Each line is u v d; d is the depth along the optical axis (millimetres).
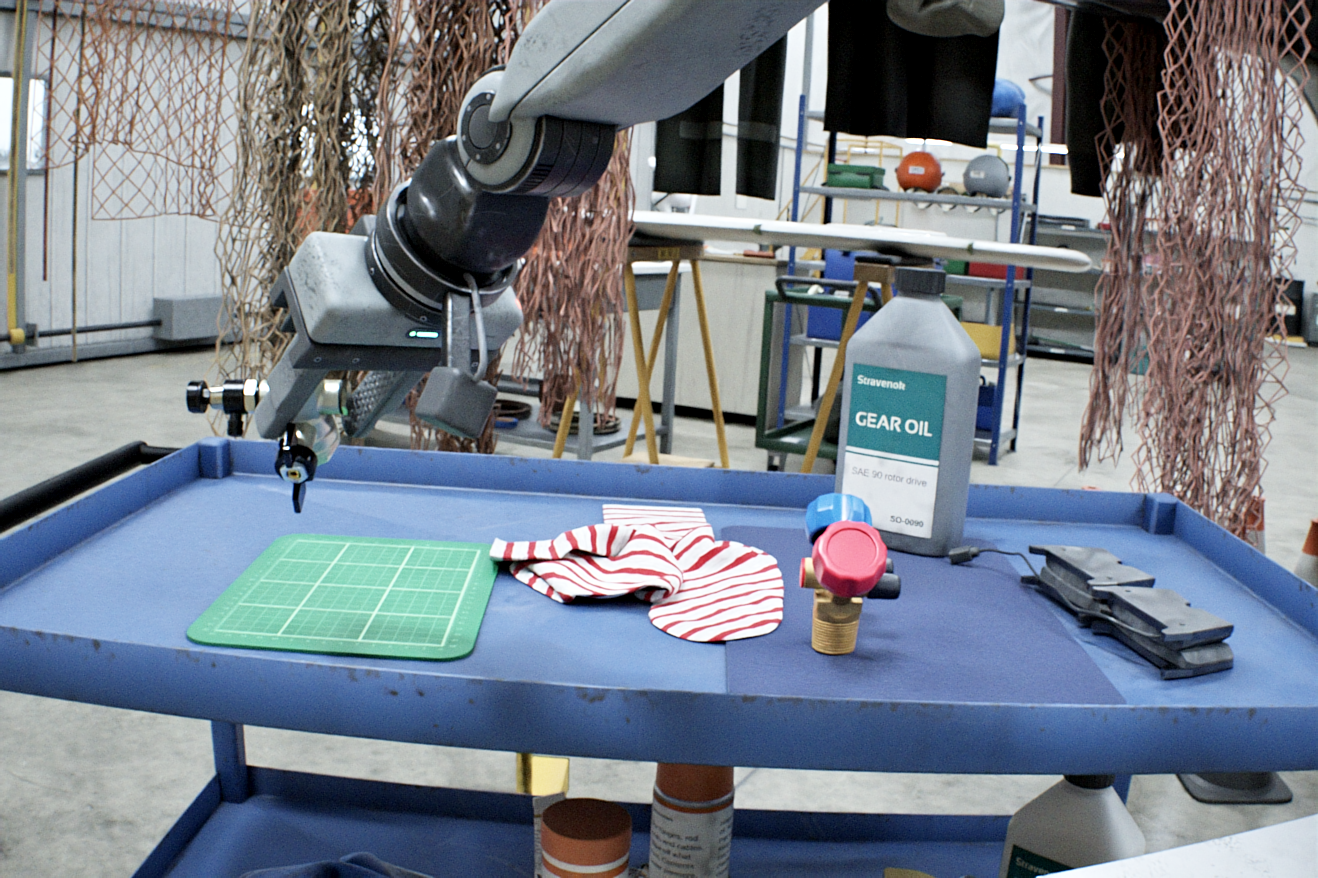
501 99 453
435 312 523
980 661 702
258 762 2251
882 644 725
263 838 1050
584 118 465
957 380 896
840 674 673
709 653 702
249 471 1064
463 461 1060
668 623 741
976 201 5629
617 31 411
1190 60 2389
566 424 3291
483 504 1019
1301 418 8397
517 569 835
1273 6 2023
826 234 3011
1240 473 2151
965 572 890
